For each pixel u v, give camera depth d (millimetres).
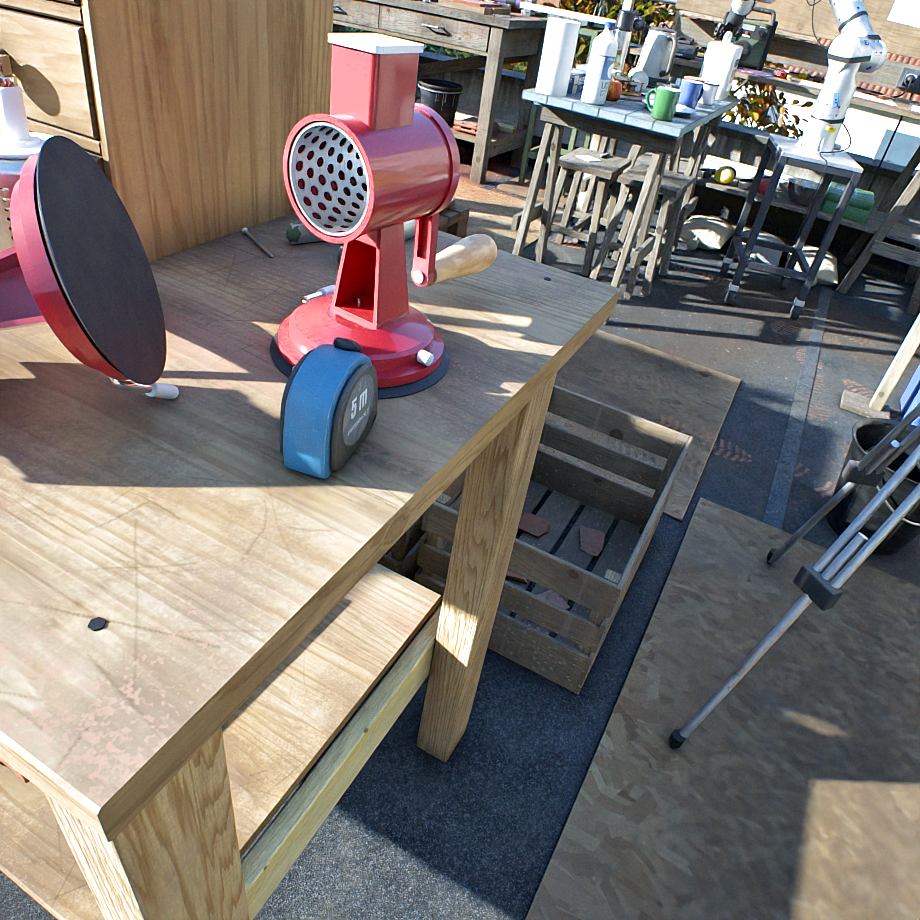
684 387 2377
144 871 388
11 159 506
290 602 346
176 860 418
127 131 565
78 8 503
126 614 327
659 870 1082
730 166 3576
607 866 1077
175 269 633
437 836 1089
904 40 3304
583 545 1650
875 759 1294
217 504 395
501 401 526
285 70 694
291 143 445
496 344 599
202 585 347
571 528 1713
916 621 1612
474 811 1129
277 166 739
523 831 1113
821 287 3454
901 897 1091
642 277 3198
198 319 564
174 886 430
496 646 1381
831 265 3485
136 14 530
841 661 1482
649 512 1686
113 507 382
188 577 350
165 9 550
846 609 1613
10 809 745
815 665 1463
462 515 880
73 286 340
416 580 1398
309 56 716
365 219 438
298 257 692
